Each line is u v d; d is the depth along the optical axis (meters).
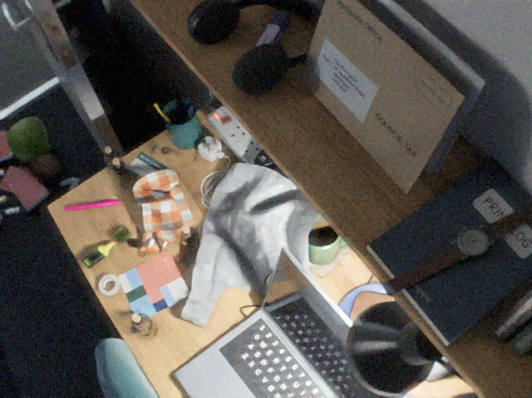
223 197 1.276
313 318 0.991
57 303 1.975
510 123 0.642
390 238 0.662
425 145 0.639
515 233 0.654
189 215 1.273
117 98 2.344
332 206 0.702
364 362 0.734
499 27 0.564
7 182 2.219
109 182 1.329
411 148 0.659
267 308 1.120
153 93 2.399
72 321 1.940
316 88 0.764
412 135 0.650
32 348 1.897
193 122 1.290
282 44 0.834
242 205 1.211
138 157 1.356
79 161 2.262
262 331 1.122
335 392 1.042
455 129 0.638
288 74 0.805
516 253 0.642
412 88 0.625
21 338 1.916
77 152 2.284
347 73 0.704
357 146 0.741
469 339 0.612
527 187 0.681
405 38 0.645
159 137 1.381
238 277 1.170
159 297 1.186
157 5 0.895
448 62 0.604
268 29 0.816
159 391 1.092
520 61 0.567
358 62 0.681
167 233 1.238
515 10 0.529
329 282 1.181
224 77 0.810
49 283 2.014
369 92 0.684
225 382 1.079
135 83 2.358
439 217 0.671
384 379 0.726
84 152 2.281
